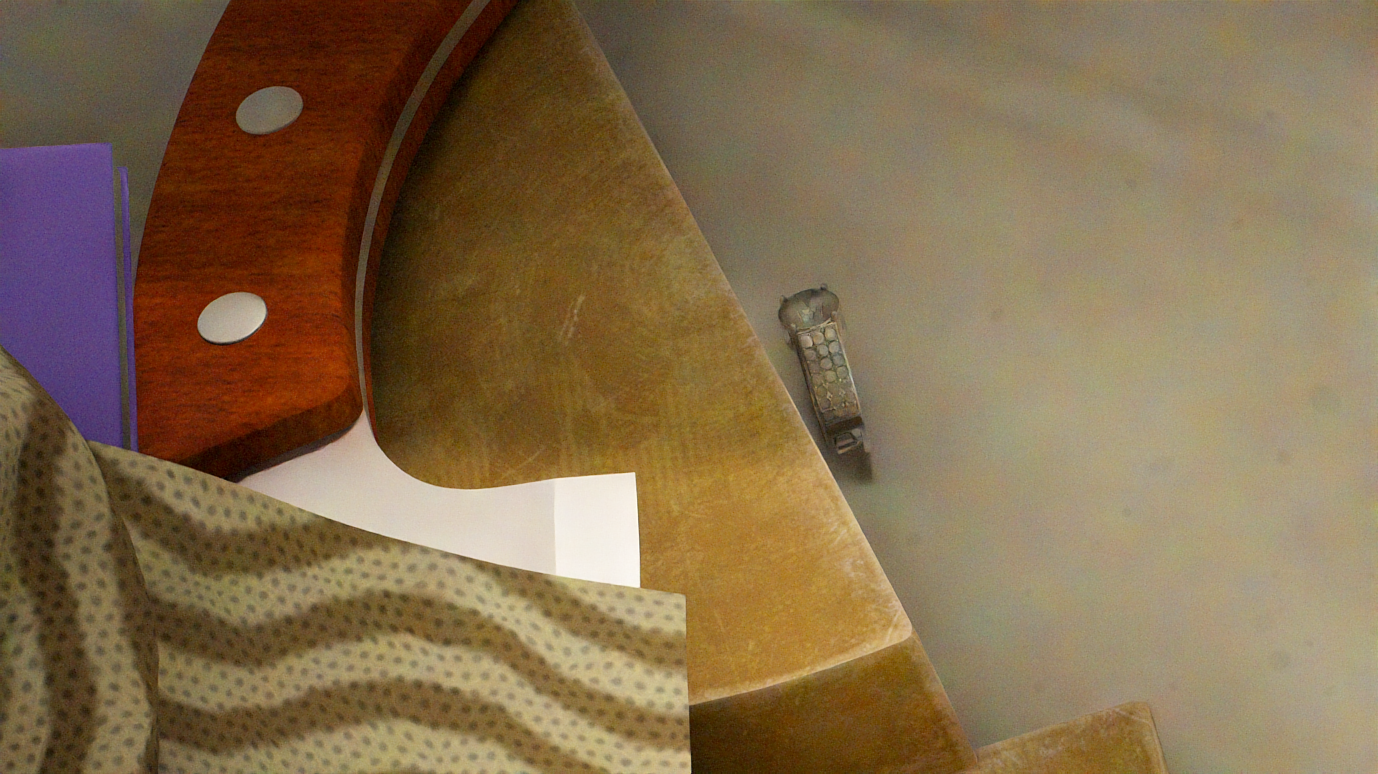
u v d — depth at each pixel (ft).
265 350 1.578
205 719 1.366
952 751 1.560
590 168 1.691
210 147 1.663
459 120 1.729
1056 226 1.835
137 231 1.820
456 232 1.689
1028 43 1.845
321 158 1.648
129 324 1.482
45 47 1.864
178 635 1.375
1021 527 1.763
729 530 1.559
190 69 1.861
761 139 1.852
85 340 1.450
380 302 1.677
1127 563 1.757
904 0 1.854
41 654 1.302
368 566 1.444
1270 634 1.743
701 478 1.576
